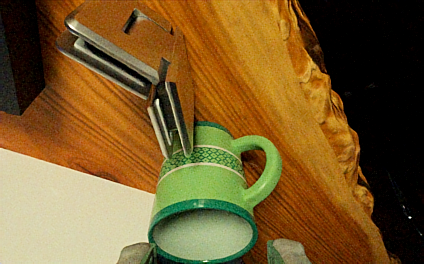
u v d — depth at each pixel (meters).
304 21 0.247
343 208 0.387
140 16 0.196
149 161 0.321
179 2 0.213
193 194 0.204
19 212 0.266
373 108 1.219
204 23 0.223
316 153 0.318
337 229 0.421
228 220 0.270
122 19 0.169
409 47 0.443
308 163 0.328
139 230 0.313
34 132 0.291
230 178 0.225
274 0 0.215
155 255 0.111
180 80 0.179
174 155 0.250
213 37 0.230
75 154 0.312
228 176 0.225
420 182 1.546
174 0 0.212
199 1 0.212
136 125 0.287
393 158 1.421
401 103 0.708
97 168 0.327
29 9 0.204
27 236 0.256
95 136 0.296
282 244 0.105
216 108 0.276
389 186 1.563
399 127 0.745
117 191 0.335
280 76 0.254
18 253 0.243
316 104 0.277
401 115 0.712
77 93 0.262
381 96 1.181
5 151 0.303
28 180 0.292
